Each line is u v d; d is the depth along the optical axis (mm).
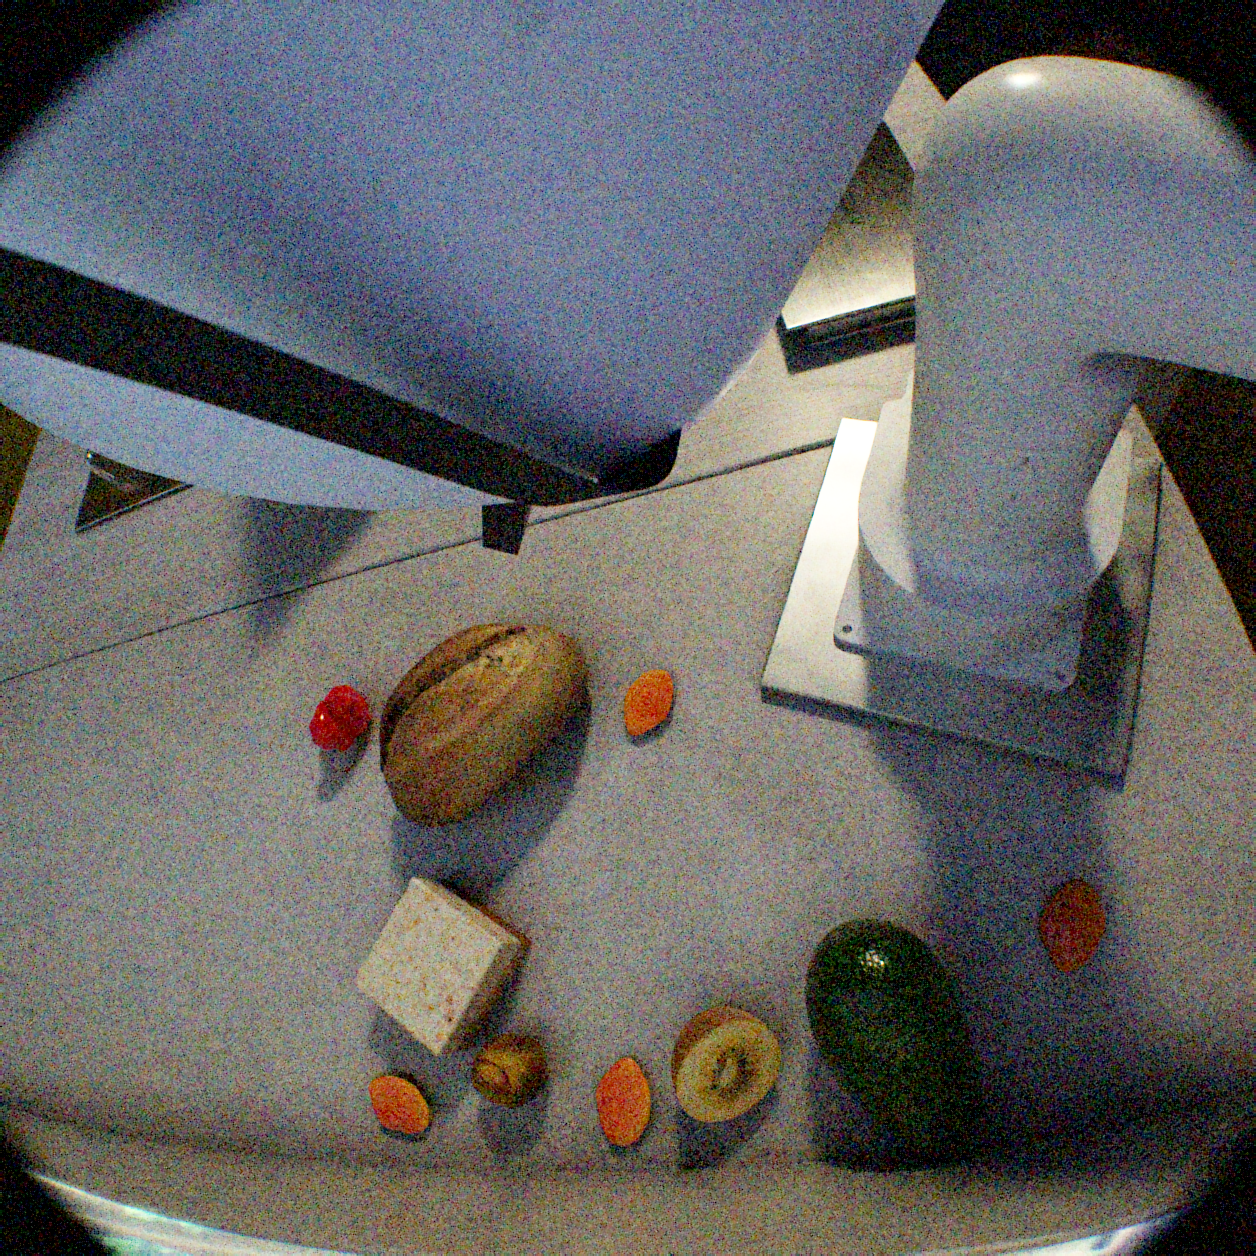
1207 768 331
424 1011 371
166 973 472
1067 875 335
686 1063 315
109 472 707
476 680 388
